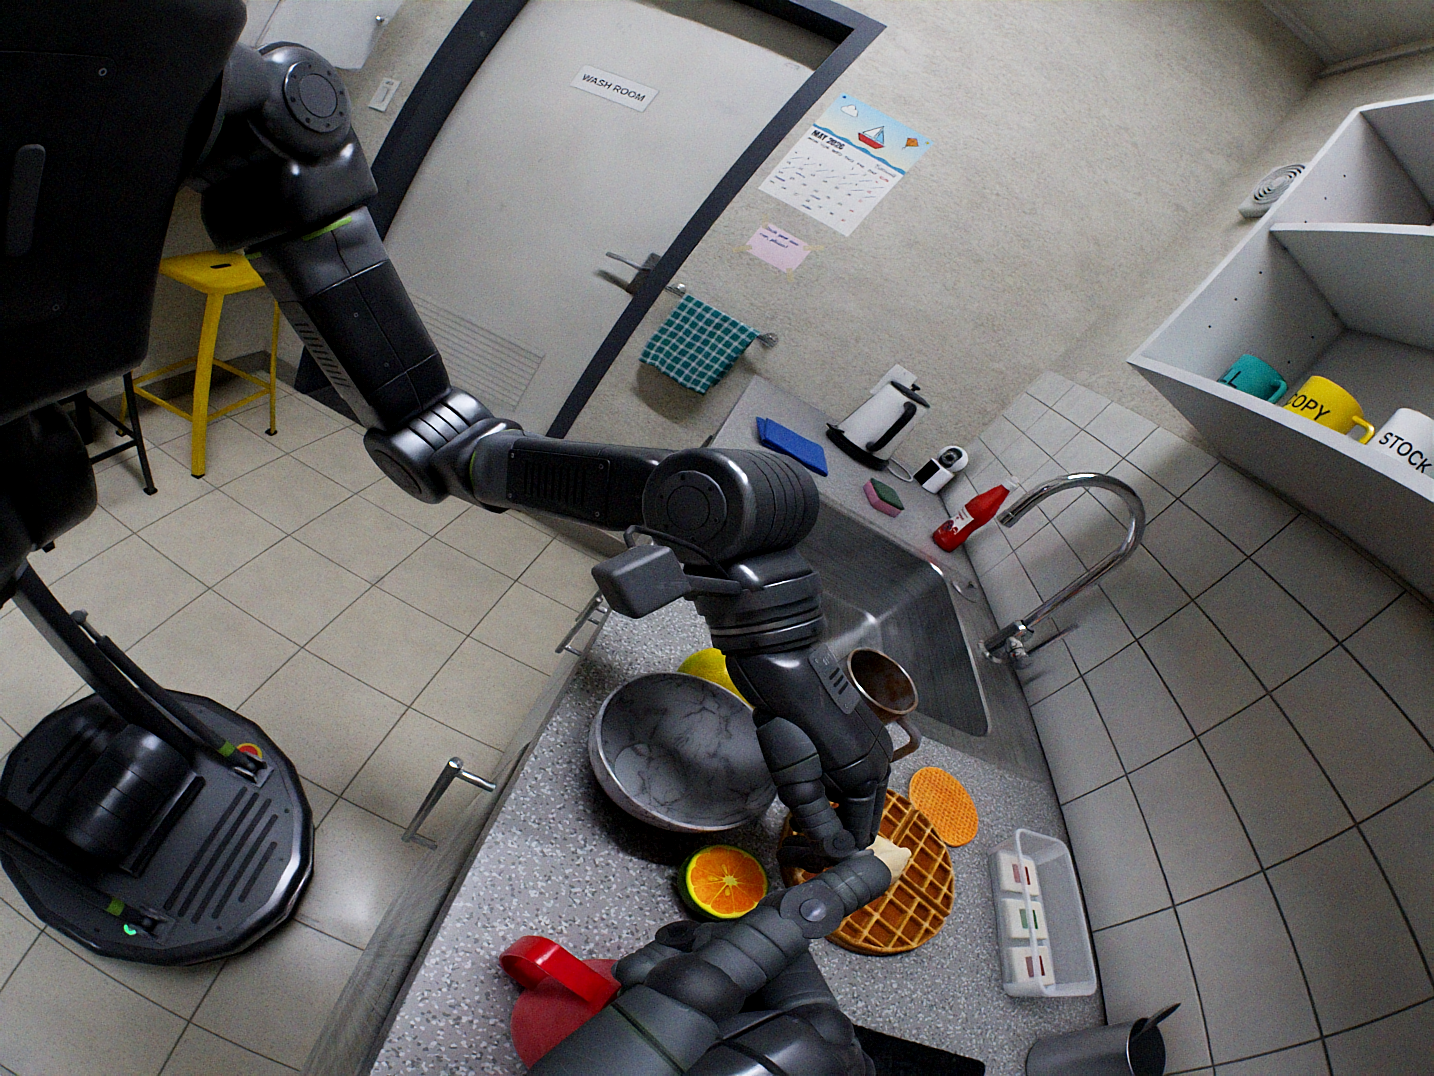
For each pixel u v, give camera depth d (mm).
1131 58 800
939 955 335
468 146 1307
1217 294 540
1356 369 475
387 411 370
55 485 213
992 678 769
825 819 238
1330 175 384
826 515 984
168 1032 335
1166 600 646
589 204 1408
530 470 344
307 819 649
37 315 123
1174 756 495
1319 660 399
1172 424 825
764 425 1125
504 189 1393
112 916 345
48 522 217
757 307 1411
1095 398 1078
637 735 382
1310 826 306
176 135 127
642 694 380
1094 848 499
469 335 1696
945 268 1272
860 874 122
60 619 401
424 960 196
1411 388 386
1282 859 308
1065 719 679
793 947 101
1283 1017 189
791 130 1108
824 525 994
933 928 345
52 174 86
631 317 1461
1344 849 261
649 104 1204
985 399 1465
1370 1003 139
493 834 277
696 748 394
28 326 122
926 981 309
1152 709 565
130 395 860
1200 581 610
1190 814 429
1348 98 528
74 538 850
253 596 1094
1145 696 586
